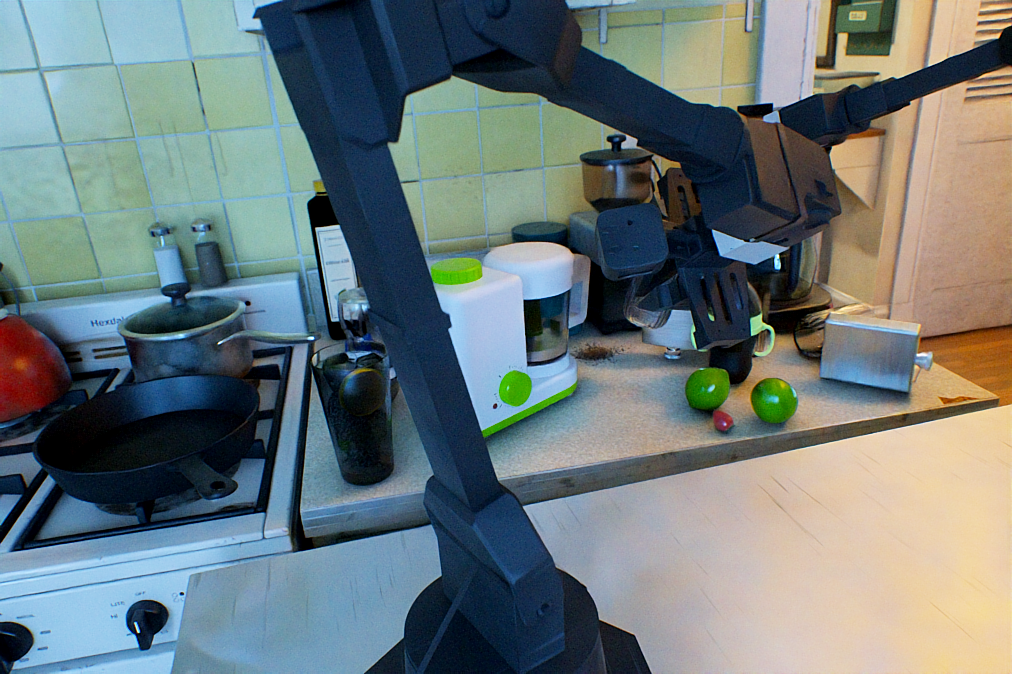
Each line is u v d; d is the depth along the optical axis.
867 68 3.039
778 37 1.308
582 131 1.323
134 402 1.000
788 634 0.550
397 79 0.281
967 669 0.509
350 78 0.293
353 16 0.284
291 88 0.318
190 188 1.238
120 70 1.157
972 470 0.727
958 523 0.654
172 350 1.043
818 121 0.697
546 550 0.403
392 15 0.271
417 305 0.345
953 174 3.051
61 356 1.124
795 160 0.468
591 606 0.476
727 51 1.317
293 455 0.941
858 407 0.932
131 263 1.266
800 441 0.898
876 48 2.925
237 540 0.790
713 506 0.703
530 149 1.318
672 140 0.412
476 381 0.876
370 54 0.288
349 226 0.343
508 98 1.278
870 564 0.613
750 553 0.637
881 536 0.645
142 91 1.172
